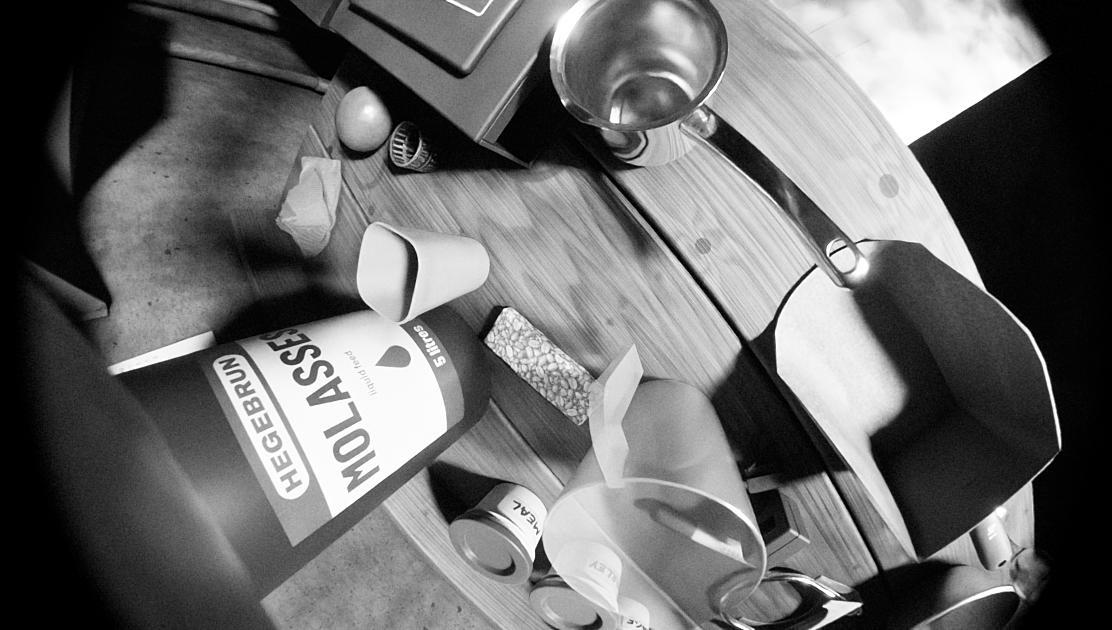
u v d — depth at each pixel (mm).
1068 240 405
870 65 177
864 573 204
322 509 131
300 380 145
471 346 279
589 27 139
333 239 358
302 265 400
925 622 131
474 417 284
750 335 214
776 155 182
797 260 192
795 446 215
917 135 175
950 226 141
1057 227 426
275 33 684
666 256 225
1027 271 523
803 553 226
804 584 230
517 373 276
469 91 166
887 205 159
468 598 296
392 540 300
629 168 220
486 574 275
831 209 176
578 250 248
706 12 109
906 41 154
